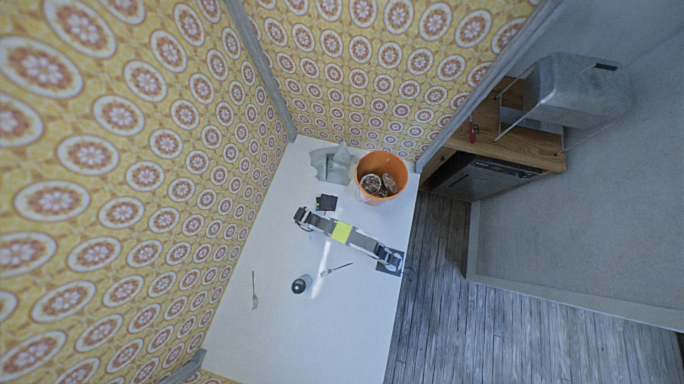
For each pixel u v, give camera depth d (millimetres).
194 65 522
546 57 856
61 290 384
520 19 447
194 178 613
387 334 894
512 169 1154
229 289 947
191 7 479
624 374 1492
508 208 1427
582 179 987
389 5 488
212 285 839
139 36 399
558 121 888
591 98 762
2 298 319
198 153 604
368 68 666
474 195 1617
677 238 654
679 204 668
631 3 742
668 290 646
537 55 973
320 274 954
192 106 546
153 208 515
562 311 1620
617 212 822
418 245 1776
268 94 874
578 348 1541
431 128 855
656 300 665
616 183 849
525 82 958
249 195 935
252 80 752
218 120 645
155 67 439
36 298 355
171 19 445
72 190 364
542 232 1125
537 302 1639
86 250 405
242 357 864
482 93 607
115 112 394
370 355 869
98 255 427
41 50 295
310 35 613
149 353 619
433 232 1812
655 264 687
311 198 1091
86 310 432
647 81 832
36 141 311
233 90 674
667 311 630
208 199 692
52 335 388
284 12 570
